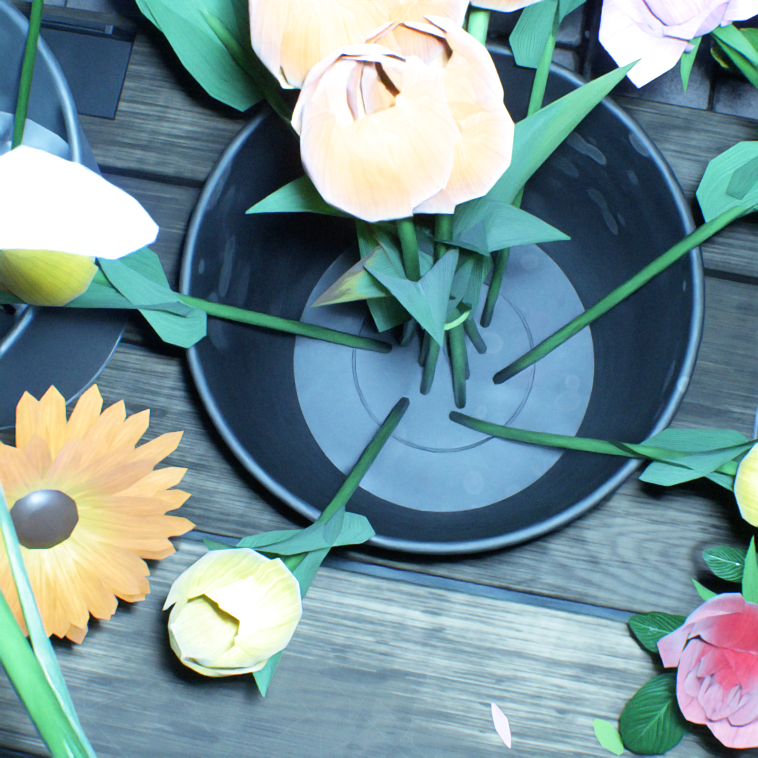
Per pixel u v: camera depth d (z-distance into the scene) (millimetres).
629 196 646
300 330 670
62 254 446
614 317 738
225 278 651
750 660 405
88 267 458
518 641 550
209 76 541
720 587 785
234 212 638
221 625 429
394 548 579
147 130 841
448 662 550
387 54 302
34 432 401
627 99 831
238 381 656
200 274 612
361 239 476
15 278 444
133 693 554
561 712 546
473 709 547
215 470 807
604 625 550
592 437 727
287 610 405
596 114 615
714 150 824
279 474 604
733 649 401
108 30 802
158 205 833
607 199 673
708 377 803
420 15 299
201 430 811
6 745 553
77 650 557
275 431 689
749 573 434
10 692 556
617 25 423
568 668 548
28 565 421
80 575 428
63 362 716
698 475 482
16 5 857
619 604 786
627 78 1104
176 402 815
